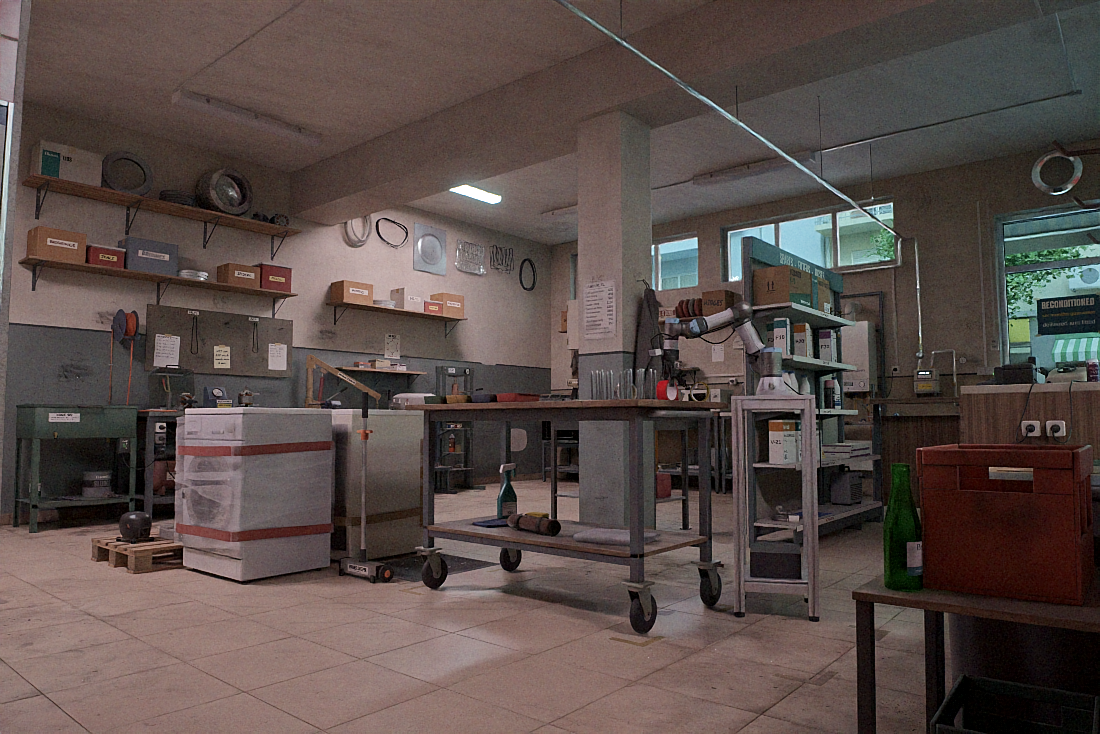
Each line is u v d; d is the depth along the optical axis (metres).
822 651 2.465
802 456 3.171
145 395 6.251
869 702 1.087
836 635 2.649
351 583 3.540
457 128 5.802
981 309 6.975
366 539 4.051
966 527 1.087
